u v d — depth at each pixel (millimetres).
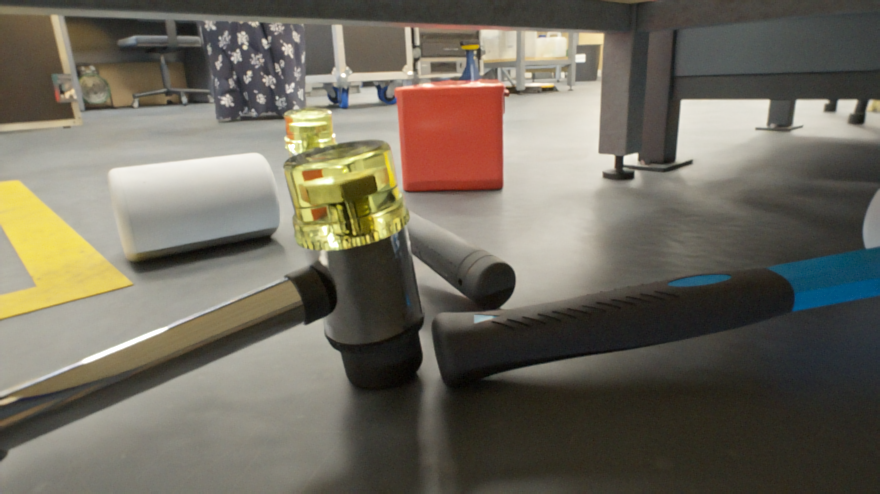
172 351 186
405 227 226
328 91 3155
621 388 232
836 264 257
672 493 174
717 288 243
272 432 213
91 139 1543
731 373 239
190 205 414
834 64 564
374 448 201
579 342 233
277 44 1921
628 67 618
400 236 220
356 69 2463
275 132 1506
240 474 191
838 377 233
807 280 249
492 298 305
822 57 571
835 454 188
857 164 693
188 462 198
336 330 225
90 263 428
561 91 3533
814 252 384
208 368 263
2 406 162
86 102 3998
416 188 643
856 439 194
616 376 241
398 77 2633
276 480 187
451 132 620
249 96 1962
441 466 190
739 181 625
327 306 216
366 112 2227
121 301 351
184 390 245
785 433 199
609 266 375
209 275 392
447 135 621
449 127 618
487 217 517
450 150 626
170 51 3936
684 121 1315
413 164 635
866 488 172
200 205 418
